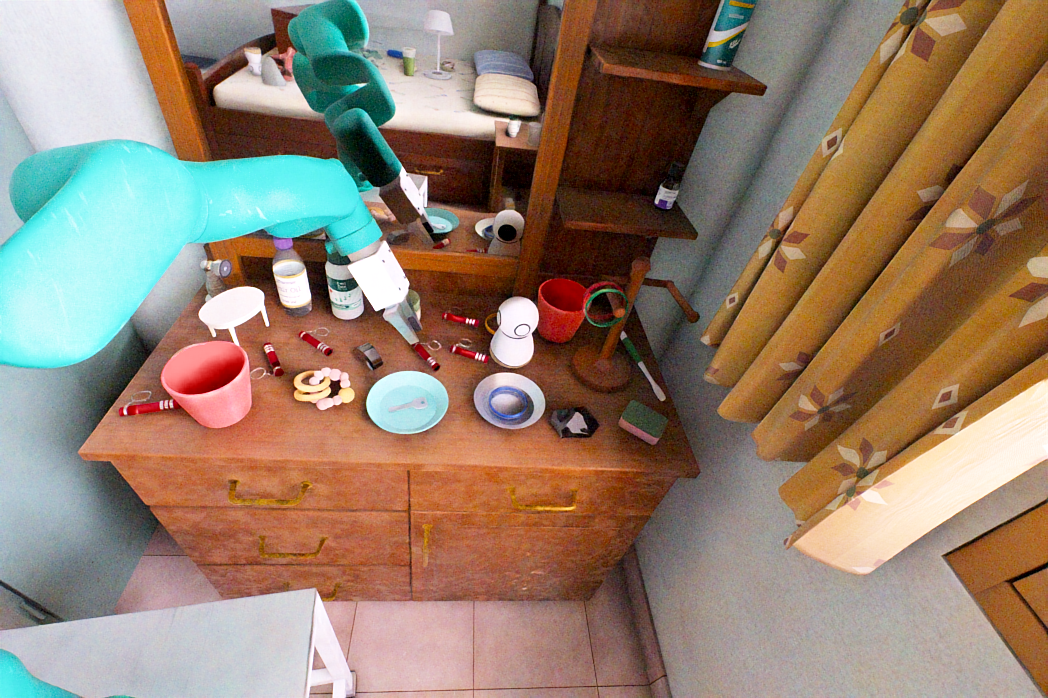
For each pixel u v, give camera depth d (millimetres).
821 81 729
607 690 1124
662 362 1207
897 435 442
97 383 955
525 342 834
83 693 536
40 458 832
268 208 512
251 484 730
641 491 799
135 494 1098
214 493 743
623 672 1156
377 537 878
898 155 477
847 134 487
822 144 525
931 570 520
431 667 1113
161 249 364
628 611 1263
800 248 559
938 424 416
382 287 745
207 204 464
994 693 455
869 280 497
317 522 826
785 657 724
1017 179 359
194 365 688
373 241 716
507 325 797
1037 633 427
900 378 511
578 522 870
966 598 484
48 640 567
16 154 749
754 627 798
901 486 436
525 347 838
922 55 423
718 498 926
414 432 709
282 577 990
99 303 323
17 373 776
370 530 856
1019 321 349
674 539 1087
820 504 525
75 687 538
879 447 462
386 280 739
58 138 784
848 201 513
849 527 491
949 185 424
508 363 847
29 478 812
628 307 709
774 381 614
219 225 486
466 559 960
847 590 624
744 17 623
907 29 445
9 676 336
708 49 659
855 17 673
